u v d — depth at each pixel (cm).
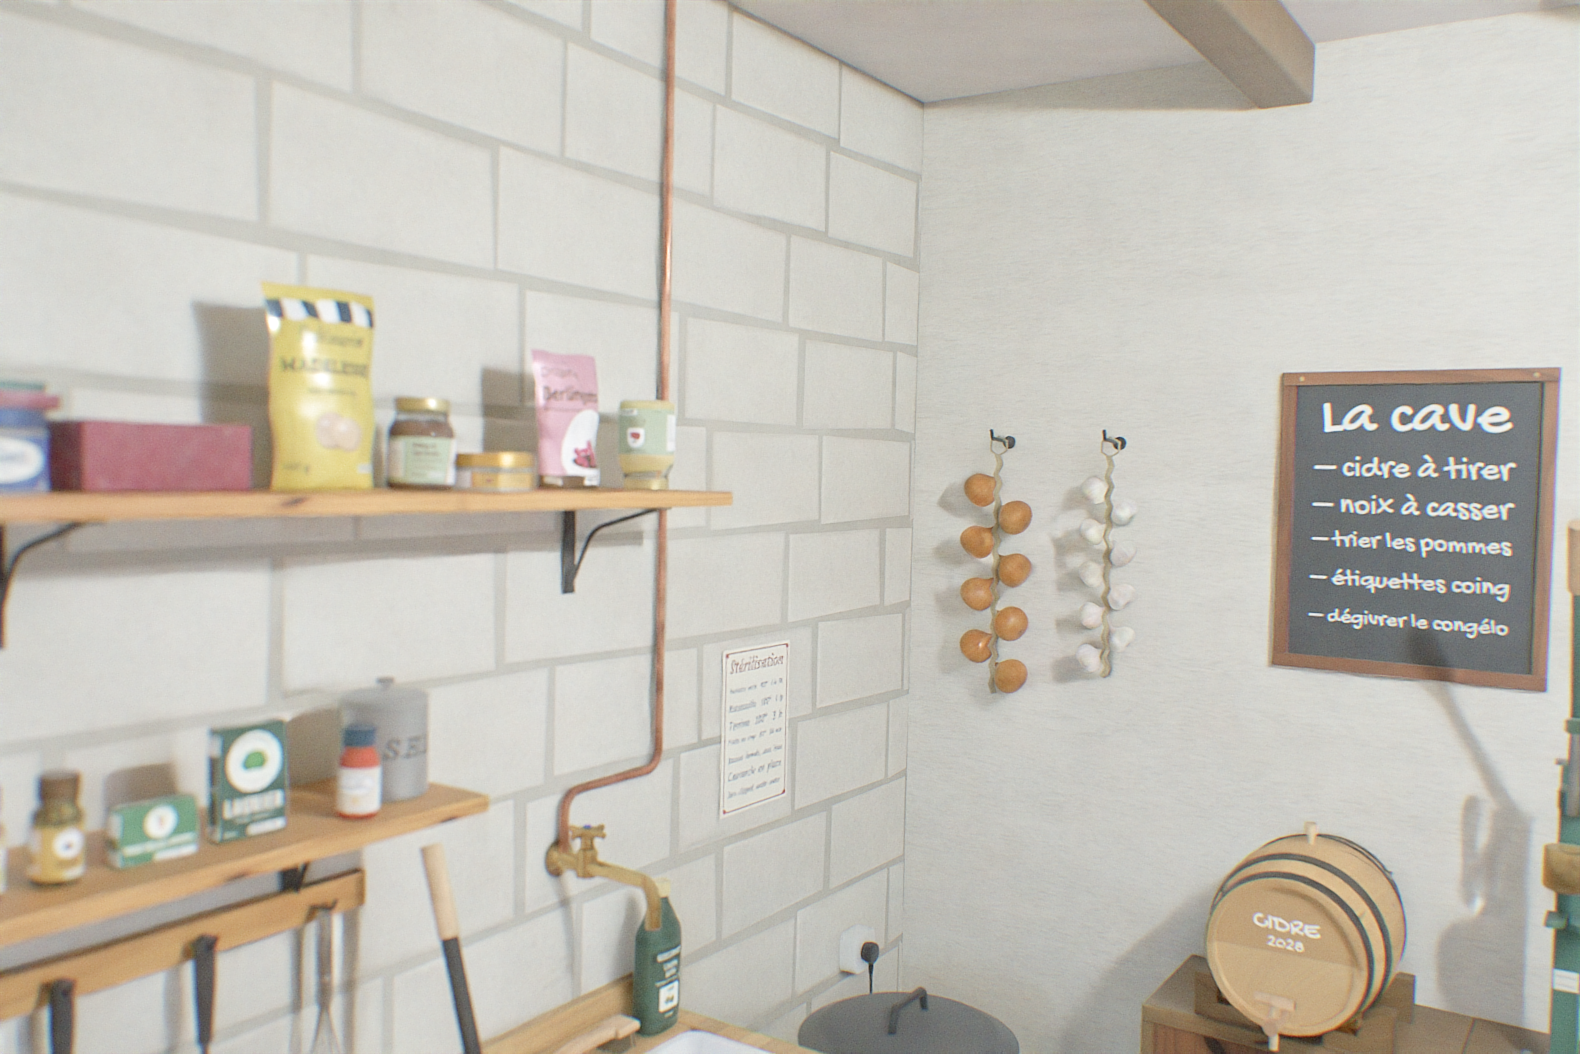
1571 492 221.4
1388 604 236.7
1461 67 229.2
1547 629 222.4
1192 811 257.9
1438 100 231.3
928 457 288.3
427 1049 179.7
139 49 140.6
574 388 180.0
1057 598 272.5
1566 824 205.3
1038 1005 276.7
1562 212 221.3
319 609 162.2
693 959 229.6
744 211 233.1
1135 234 261.8
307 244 159.0
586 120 198.3
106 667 140.2
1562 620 222.5
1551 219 222.2
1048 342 272.4
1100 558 267.2
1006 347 277.6
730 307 230.9
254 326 153.3
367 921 170.2
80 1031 139.4
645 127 209.7
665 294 212.6
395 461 156.4
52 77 133.2
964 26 237.2
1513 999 227.8
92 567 138.7
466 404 181.1
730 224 229.9
